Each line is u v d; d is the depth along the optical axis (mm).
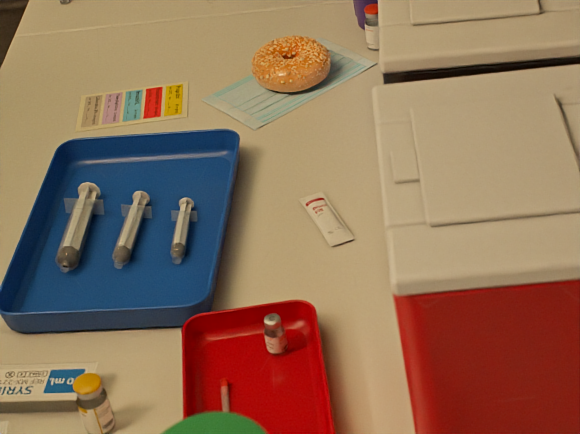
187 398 920
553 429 735
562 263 649
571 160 714
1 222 1178
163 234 1123
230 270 1072
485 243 670
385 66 852
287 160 1201
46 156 1265
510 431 736
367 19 1351
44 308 1058
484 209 686
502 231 676
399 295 663
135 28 1475
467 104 777
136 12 1510
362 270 1049
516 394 714
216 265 1046
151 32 1461
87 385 904
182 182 1188
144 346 1006
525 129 746
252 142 1236
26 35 1501
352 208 1123
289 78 1281
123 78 1378
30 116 1336
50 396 942
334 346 977
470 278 654
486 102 776
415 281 656
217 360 977
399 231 688
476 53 842
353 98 1279
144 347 1005
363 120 1242
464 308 668
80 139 1228
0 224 1175
